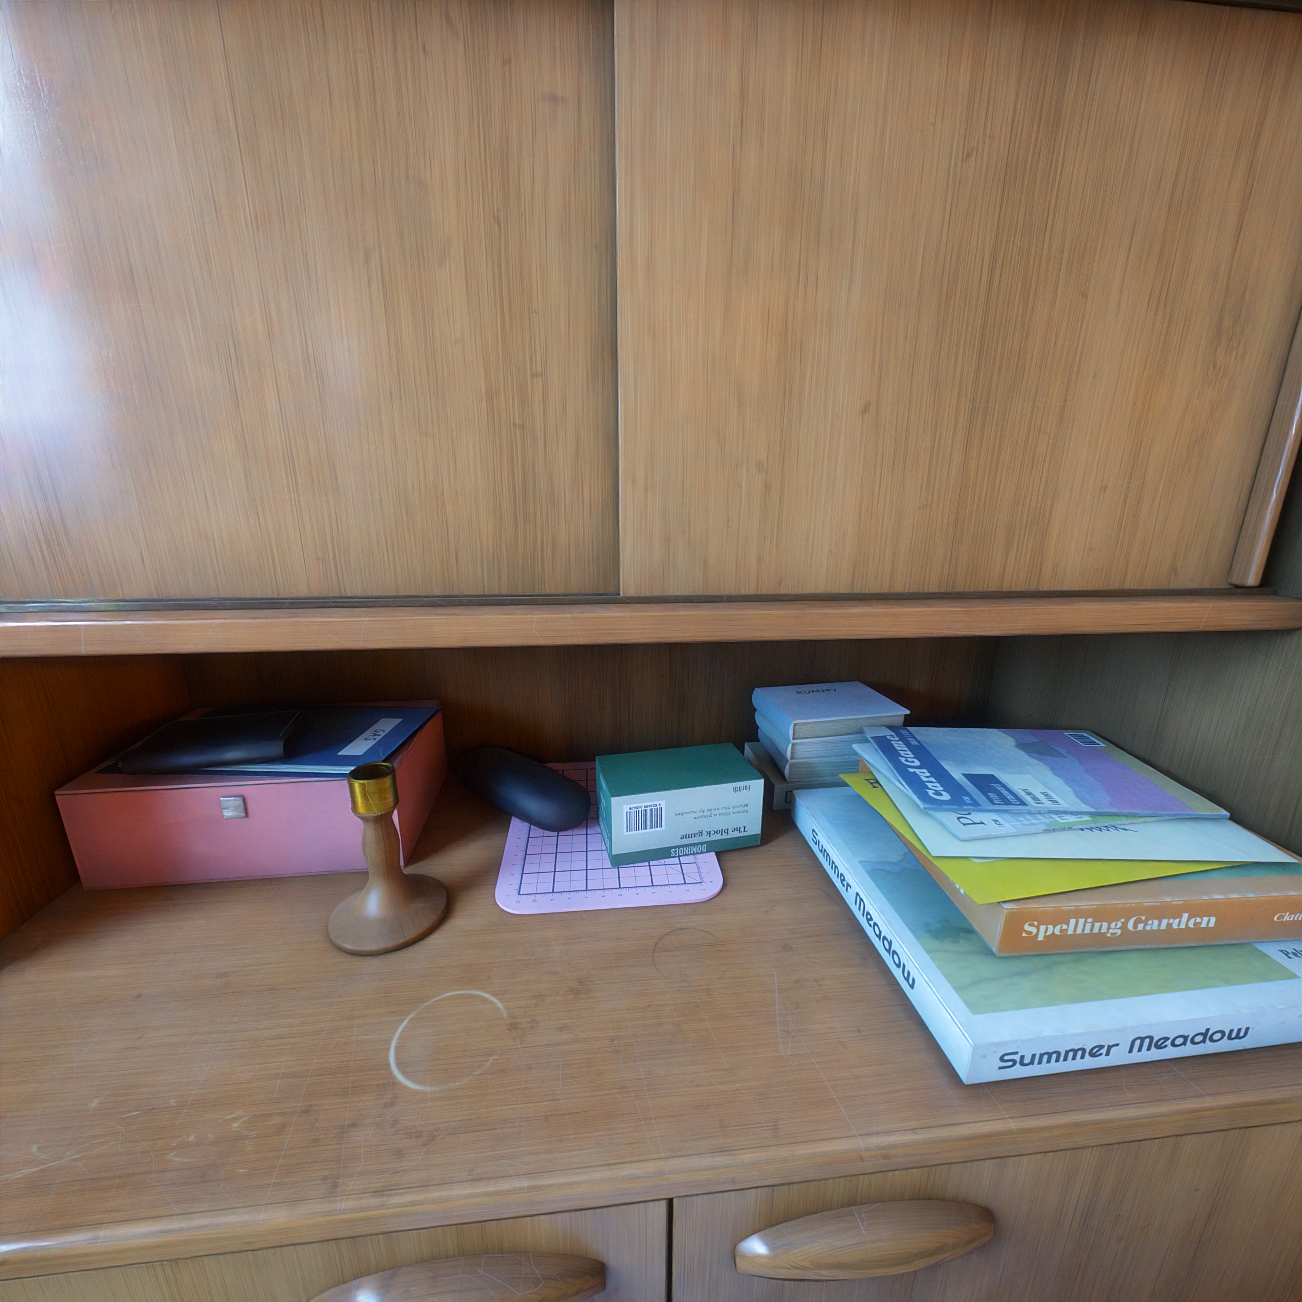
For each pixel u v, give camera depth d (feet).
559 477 1.143
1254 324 1.169
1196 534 1.280
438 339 1.057
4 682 1.343
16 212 0.944
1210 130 1.064
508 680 2.069
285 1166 0.890
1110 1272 1.098
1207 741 1.486
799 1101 0.989
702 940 1.339
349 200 0.987
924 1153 0.932
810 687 2.100
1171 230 1.104
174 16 0.900
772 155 1.001
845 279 1.066
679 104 0.967
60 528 1.073
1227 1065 1.056
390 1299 0.861
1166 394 1.188
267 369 1.041
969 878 1.178
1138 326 1.145
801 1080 1.025
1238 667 1.411
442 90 0.961
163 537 1.096
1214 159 1.078
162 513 1.085
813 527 1.183
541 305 1.060
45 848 1.434
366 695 2.029
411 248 1.015
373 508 1.122
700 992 1.202
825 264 1.055
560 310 1.066
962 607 1.178
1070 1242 1.059
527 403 1.101
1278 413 1.209
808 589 1.218
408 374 1.067
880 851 1.494
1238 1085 1.021
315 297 1.019
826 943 1.333
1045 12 0.988
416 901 1.385
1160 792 1.442
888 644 2.191
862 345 1.099
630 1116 0.964
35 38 0.890
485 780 1.809
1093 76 1.021
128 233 0.967
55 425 1.029
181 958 1.279
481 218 1.014
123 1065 1.043
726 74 0.963
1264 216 1.115
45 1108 0.971
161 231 0.971
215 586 1.129
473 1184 0.870
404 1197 0.855
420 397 1.079
